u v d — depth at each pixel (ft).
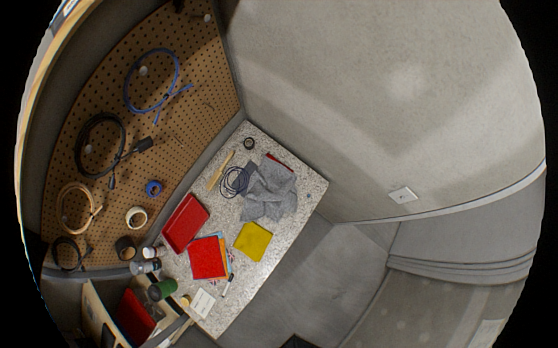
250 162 2.771
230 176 2.709
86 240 0.880
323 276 4.807
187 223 2.460
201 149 2.295
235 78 2.143
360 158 1.752
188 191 2.623
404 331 2.321
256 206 2.523
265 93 2.036
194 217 2.494
